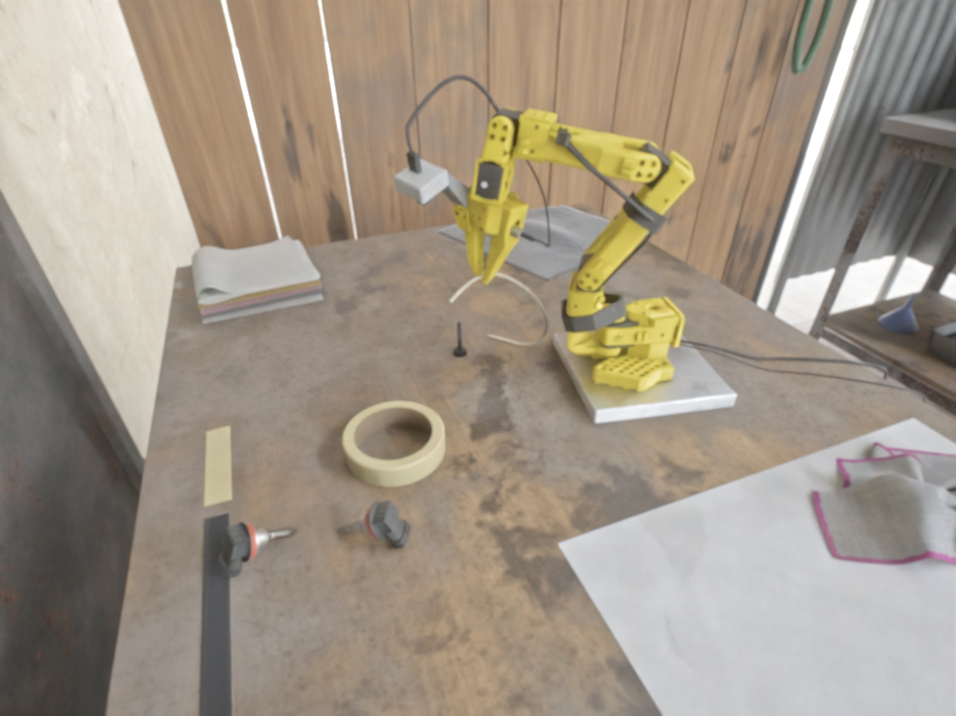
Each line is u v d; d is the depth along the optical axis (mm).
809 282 2567
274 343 713
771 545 444
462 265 899
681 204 1591
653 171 473
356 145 1179
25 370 714
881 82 1666
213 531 466
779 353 670
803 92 1528
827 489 491
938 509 424
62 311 826
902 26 1580
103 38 1920
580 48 1238
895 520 439
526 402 602
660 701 350
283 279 784
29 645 586
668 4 1255
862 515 457
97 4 1954
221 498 497
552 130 504
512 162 512
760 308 762
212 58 1005
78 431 824
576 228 1020
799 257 1980
